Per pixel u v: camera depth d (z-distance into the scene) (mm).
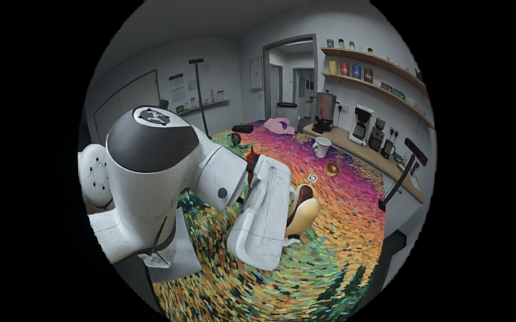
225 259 203
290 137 832
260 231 117
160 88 1129
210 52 1431
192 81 1516
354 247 149
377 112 513
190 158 94
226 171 122
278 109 1812
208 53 1419
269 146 727
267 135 878
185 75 1364
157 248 52
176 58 1060
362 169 441
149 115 51
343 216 266
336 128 943
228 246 105
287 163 567
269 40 1134
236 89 2225
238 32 1302
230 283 137
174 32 591
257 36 1230
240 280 149
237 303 81
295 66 2752
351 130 776
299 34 770
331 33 479
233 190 117
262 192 142
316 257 181
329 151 637
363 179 379
